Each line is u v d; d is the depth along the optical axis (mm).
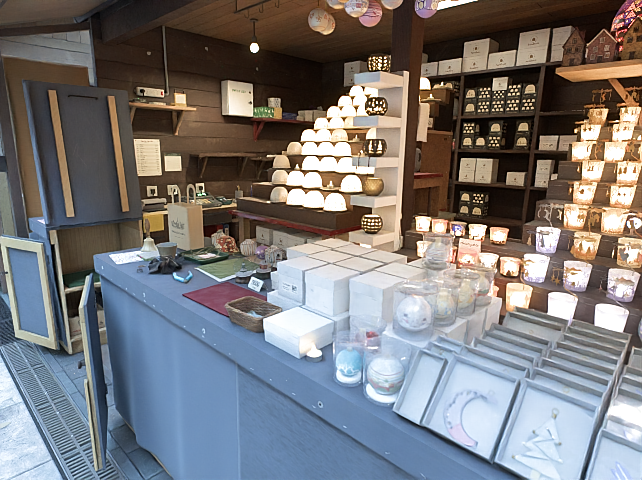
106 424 1900
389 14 2884
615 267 1194
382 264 1229
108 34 2861
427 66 3472
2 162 2652
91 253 3085
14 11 2285
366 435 811
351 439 865
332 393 864
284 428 1032
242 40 3655
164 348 1505
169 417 1580
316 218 1893
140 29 2578
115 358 1943
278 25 3187
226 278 1577
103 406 1834
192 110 3335
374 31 3309
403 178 1804
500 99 3105
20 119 2748
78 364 1566
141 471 1772
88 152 2612
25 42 3652
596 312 1068
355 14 1425
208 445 1369
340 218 1830
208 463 1387
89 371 1578
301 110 4468
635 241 1222
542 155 3137
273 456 1088
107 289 1870
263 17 2996
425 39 3525
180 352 1398
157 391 1636
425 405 746
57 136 2468
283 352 1023
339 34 3412
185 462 1482
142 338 1658
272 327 1049
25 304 2702
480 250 1458
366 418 804
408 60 1696
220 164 3838
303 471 1002
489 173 3246
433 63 3430
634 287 1108
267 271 1583
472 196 3366
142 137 3275
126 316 1737
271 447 1089
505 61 3032
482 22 3031
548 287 1231
